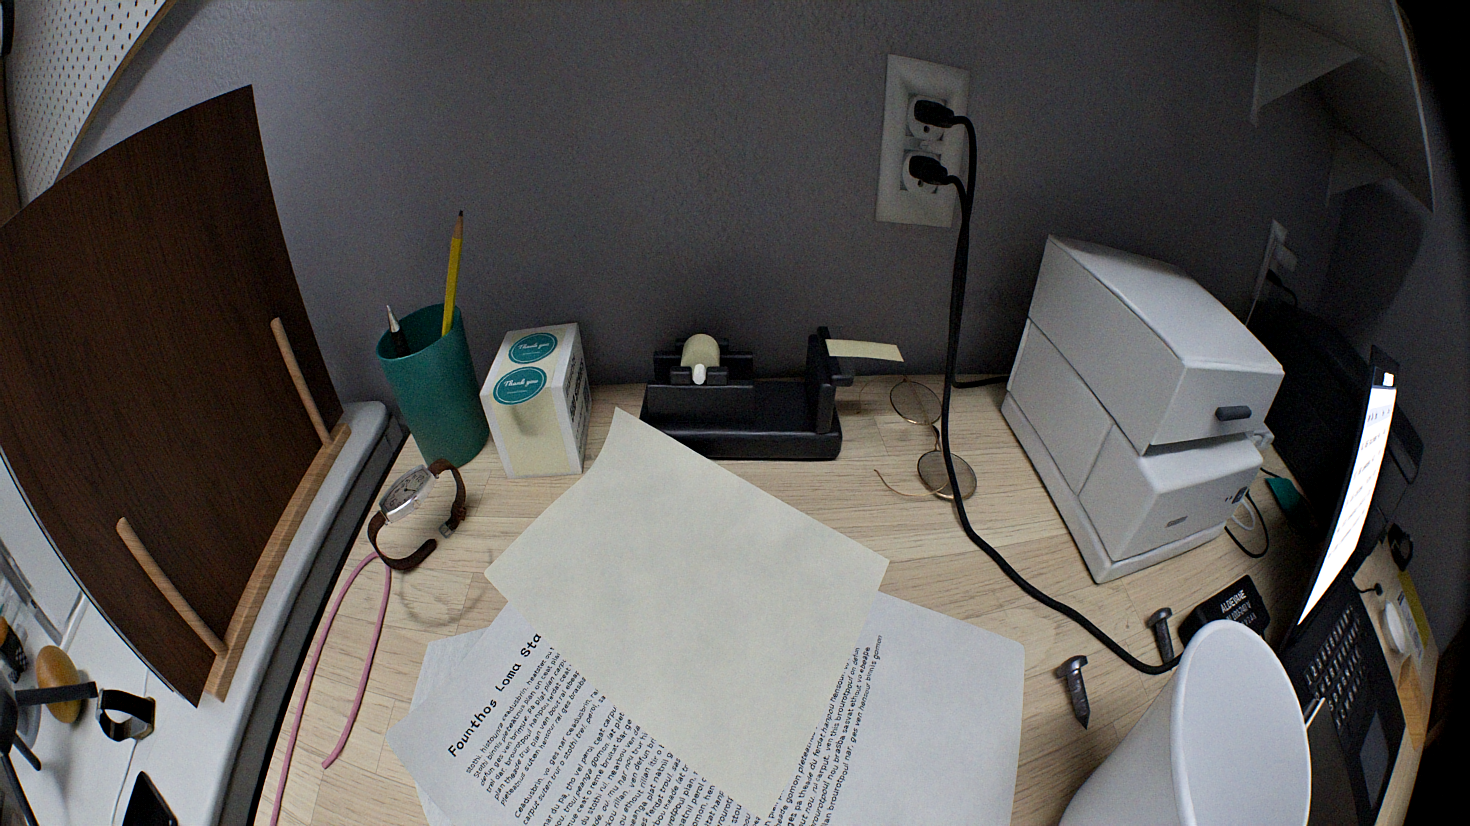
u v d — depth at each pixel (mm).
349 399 427
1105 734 161
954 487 279
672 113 295
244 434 244
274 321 271
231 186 206
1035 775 160
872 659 220
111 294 109
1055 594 231
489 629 239
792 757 188
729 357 335
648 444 323
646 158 313
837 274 363
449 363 300
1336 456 157
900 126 289
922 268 356
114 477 117
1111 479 216
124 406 127
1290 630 115
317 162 286
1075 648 203
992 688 197
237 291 230
